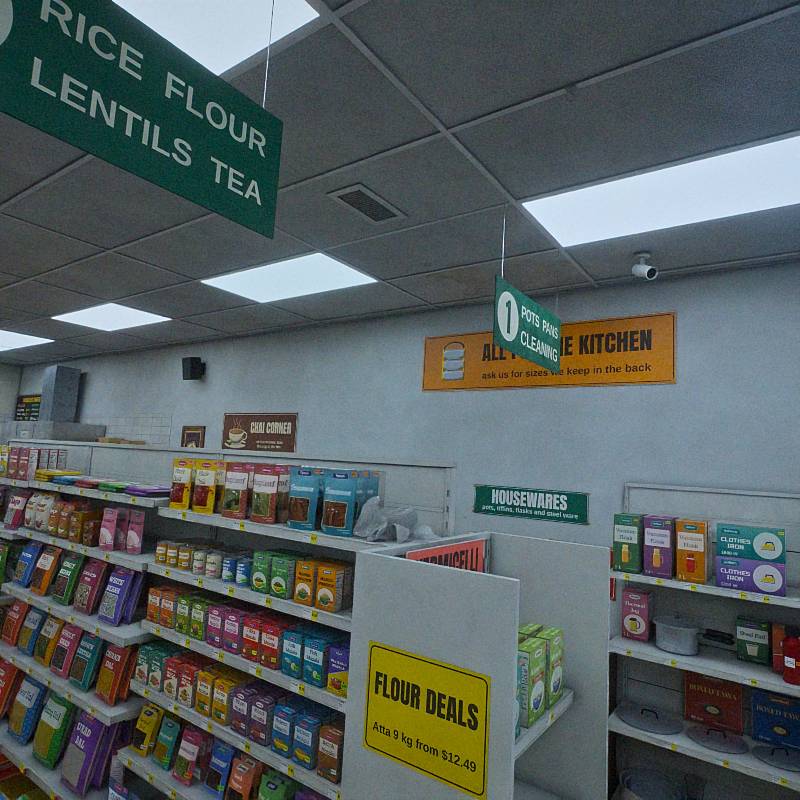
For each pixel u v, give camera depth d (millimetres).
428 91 1787
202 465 2152
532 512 3629
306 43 1610
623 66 1624
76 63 951
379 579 1311
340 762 1526
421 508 1823
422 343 4325
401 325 4470
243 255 3358
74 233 3167
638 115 1846
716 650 2896
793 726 2668
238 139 1229
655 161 2111
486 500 3832
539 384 3709
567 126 1926
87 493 2541
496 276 2309
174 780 1906
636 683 3131
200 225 2951
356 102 1861
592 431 3473
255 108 1271
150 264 3612
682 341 3235
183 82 1120
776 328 2973
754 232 2667
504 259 3169
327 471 1764
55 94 922
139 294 4328
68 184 2571
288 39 1588
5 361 8516
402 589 1270
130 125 1027
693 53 1566
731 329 3096
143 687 2063
